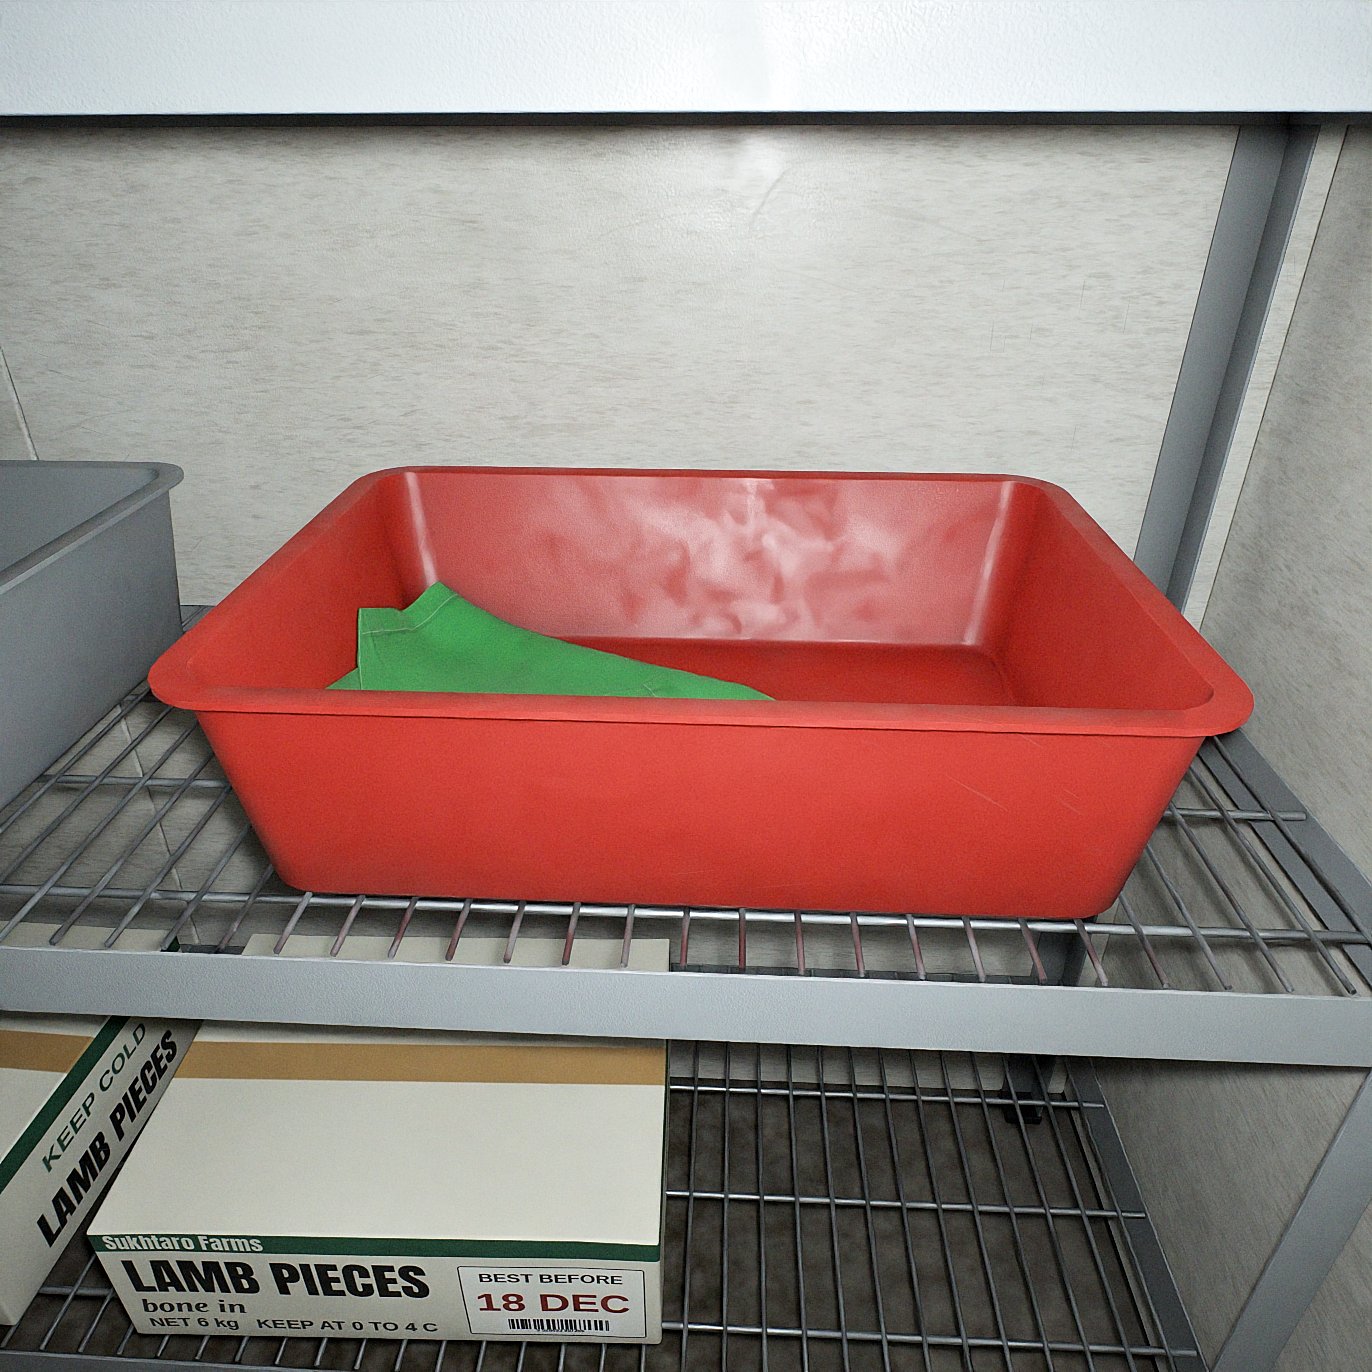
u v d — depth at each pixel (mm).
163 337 757
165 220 714
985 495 724
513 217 701
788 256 705
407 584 761
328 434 789
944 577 751
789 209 690
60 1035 807
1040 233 689
